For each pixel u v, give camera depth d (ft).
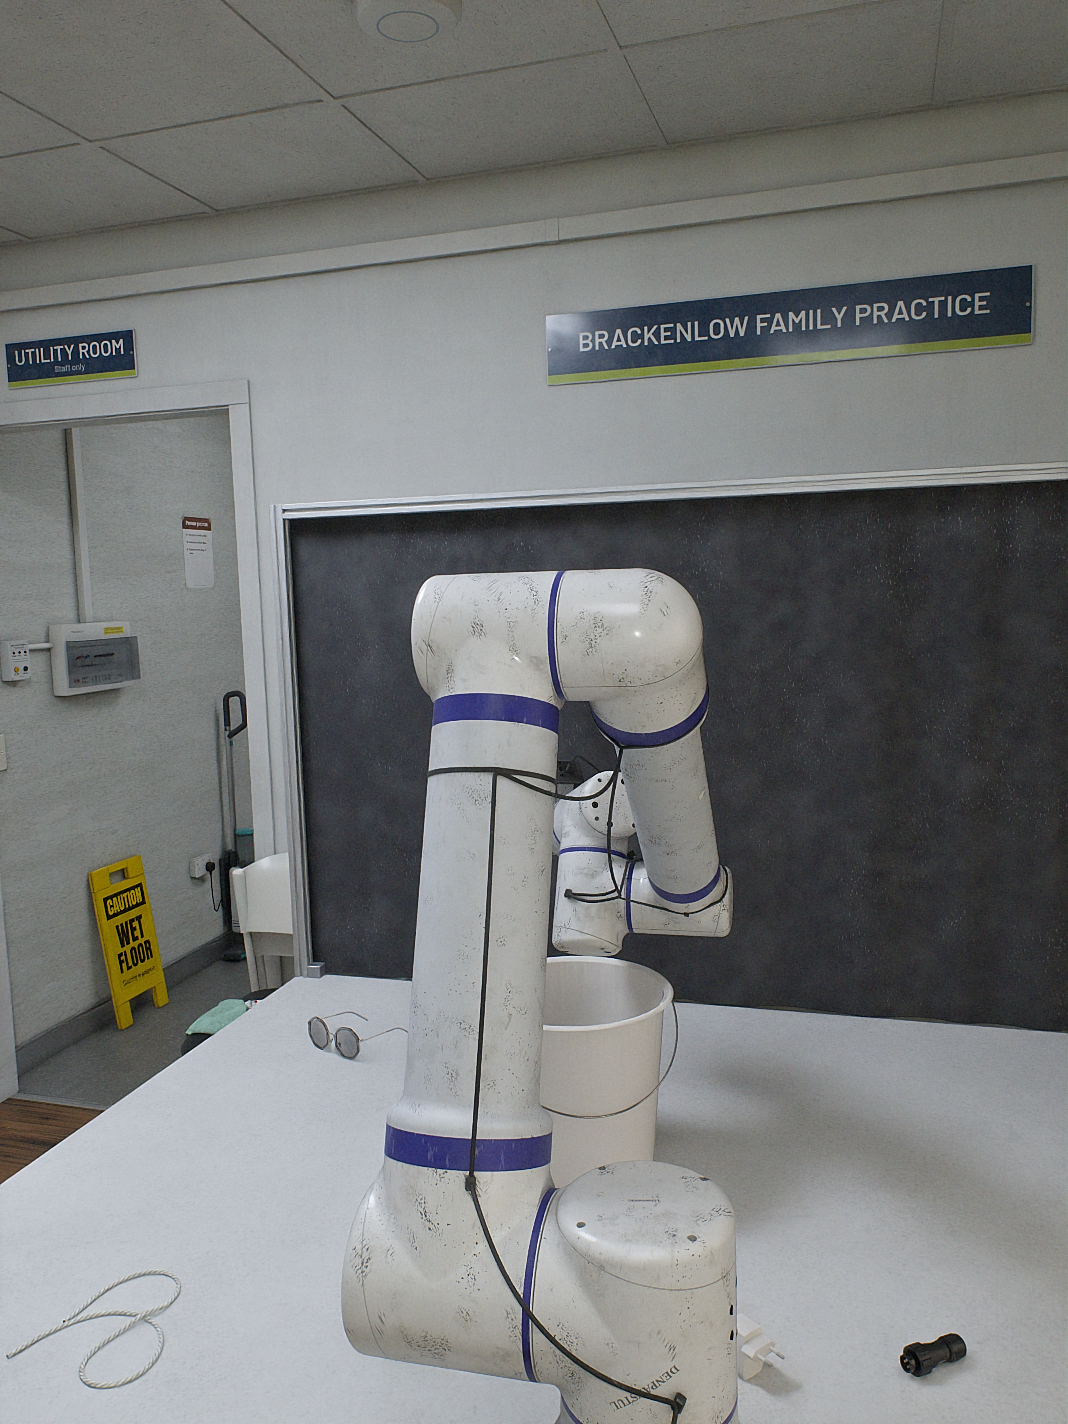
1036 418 7.935
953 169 7.833
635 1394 2.901
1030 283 7.828
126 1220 4.843
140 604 14.326
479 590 3.653
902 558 6.507
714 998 7.113
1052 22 6.736
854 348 8.221
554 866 7.347
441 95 7.486
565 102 7.652
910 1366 3.729
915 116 7.943
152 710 14.572
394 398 9.362
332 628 7.610
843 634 6.639
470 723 3.535
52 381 10.320
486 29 6.618
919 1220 4.666
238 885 9.638
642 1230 3.050
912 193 7.929
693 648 3.562
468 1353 3.117
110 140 8.009
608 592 3.528
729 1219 3.113
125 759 14.055
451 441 9.256
